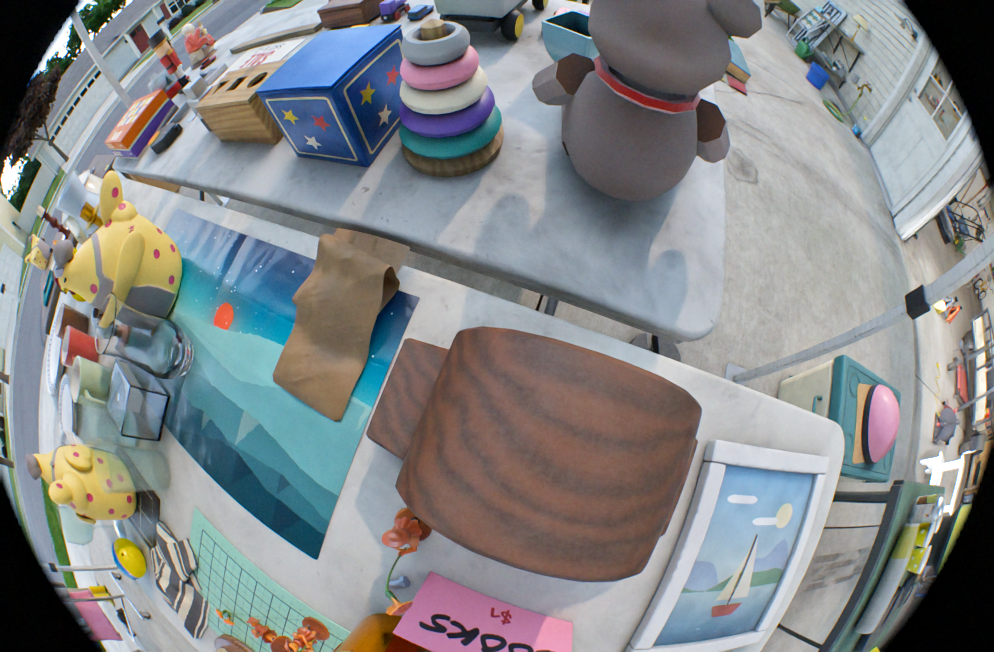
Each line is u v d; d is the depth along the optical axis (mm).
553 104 332
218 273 367
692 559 232
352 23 558
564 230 361
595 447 119
